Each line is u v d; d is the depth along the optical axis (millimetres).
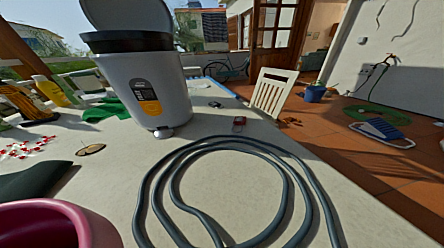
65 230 99
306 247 139
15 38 721
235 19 4982
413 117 1553
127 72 248
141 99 285
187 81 970
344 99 2161
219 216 169
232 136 317
